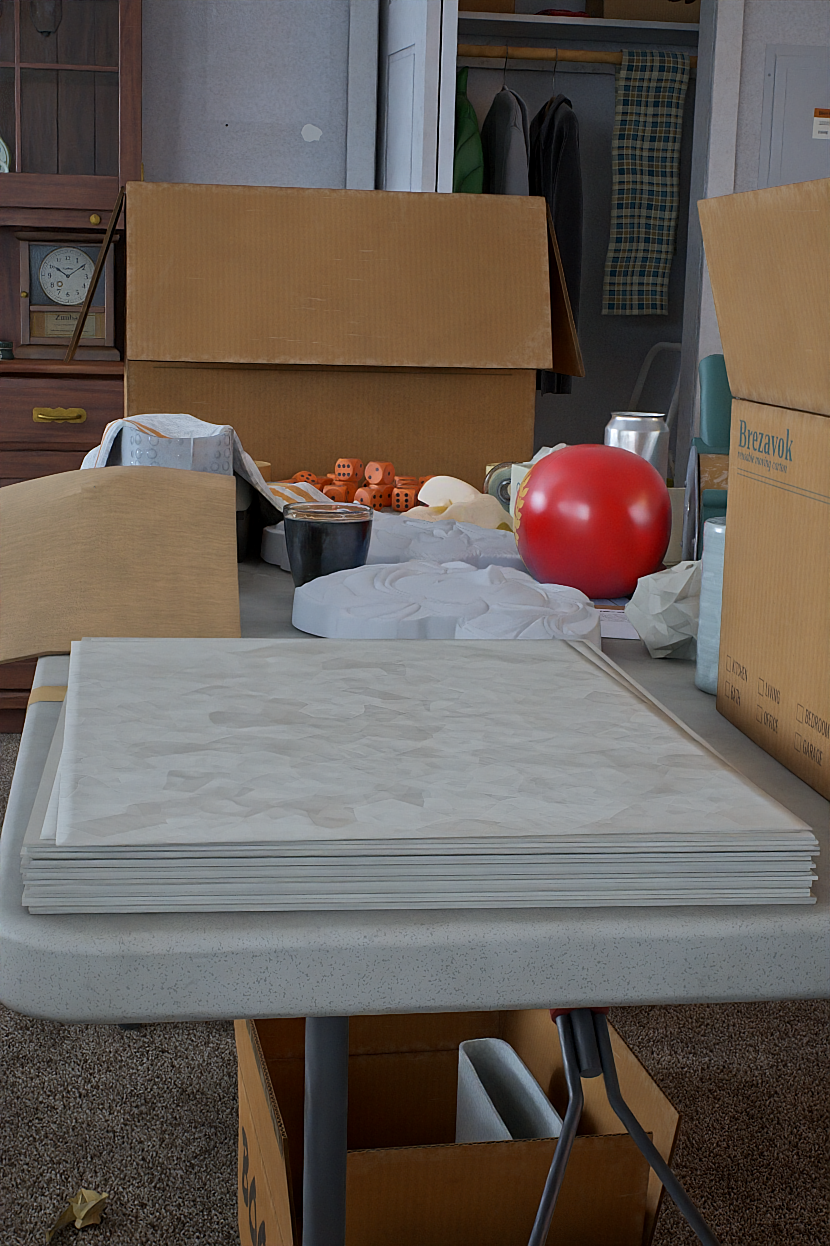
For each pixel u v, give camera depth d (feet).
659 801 2.998
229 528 4.918
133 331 8.258
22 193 13.262
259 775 3.090
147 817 2.826
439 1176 4.845
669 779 3.138
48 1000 2.641
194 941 2.646
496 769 3.172
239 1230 6.519
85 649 4.120
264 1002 2.672
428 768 3.166
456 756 3.254
